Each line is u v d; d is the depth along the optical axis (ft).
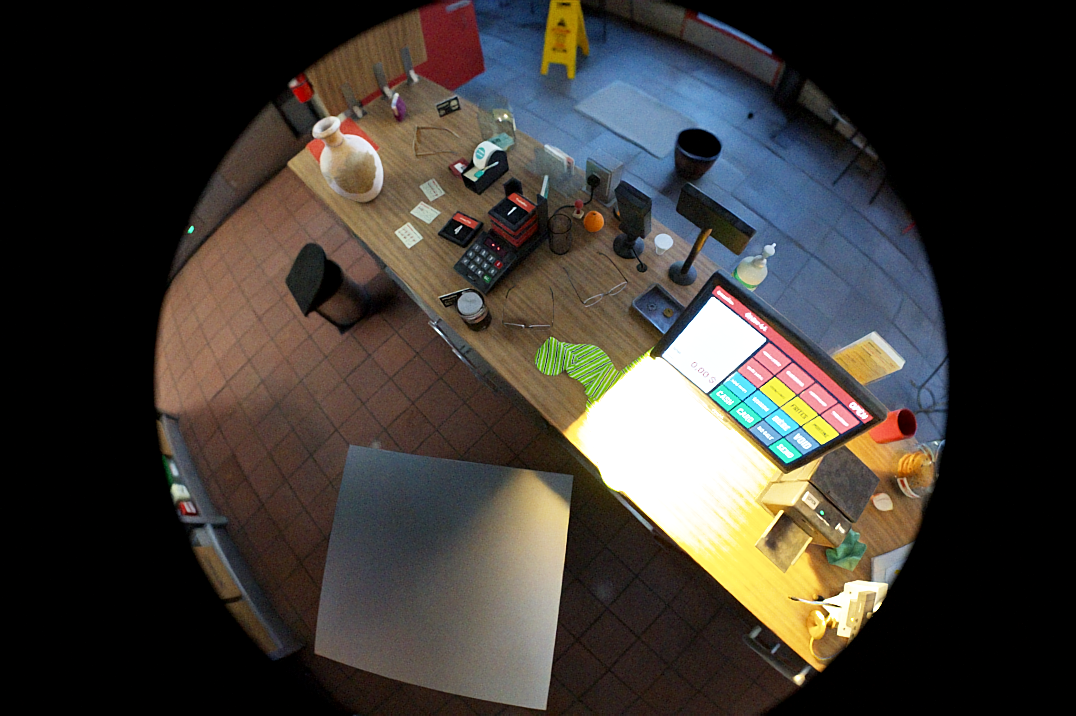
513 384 2.880
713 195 7.008
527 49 8.813
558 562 2.815
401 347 6.268
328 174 2.985
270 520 5.458
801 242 6.625
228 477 5.686
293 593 5.105
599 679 4.667
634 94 8.002
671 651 4.733
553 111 7.907
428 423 5.852
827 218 6.799
